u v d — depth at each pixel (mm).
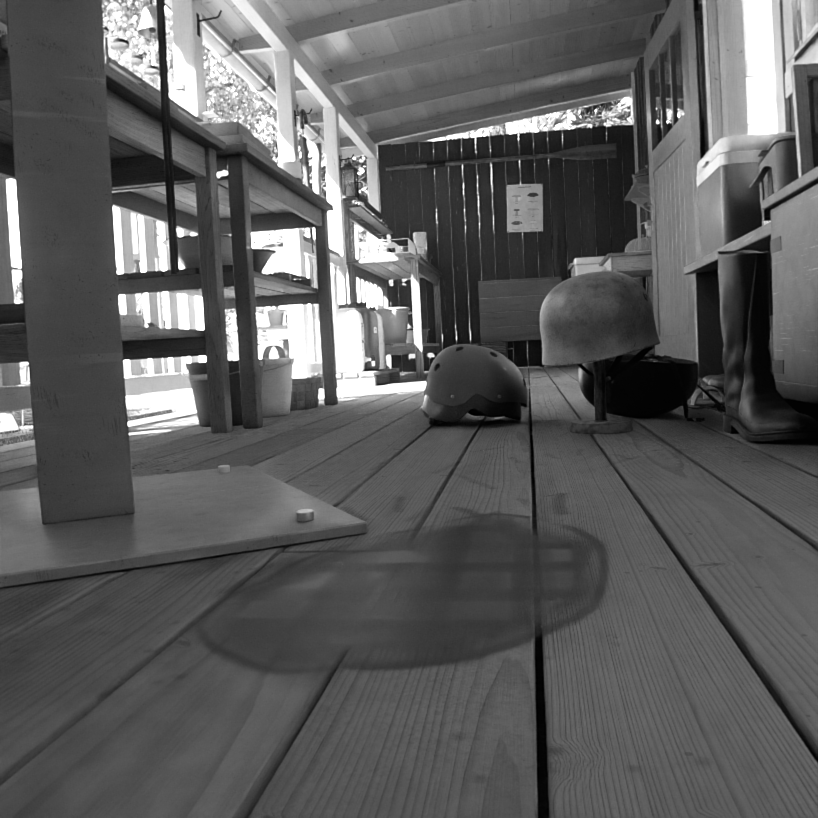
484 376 1782
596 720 364
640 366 1729
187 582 631
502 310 6460
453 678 421
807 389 1424
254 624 520
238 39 4404
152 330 1679
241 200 1985
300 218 2820
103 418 848
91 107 825
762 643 443
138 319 1703
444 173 6508
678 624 482
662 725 355
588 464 1150
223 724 378
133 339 1884
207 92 9483
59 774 334
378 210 6574
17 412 2517
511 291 6435
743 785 301
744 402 1360
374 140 6580
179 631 520
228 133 2007
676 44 4518
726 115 3725
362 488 1041
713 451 1215
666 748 334
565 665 430
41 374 818
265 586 611
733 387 1411
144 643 494
